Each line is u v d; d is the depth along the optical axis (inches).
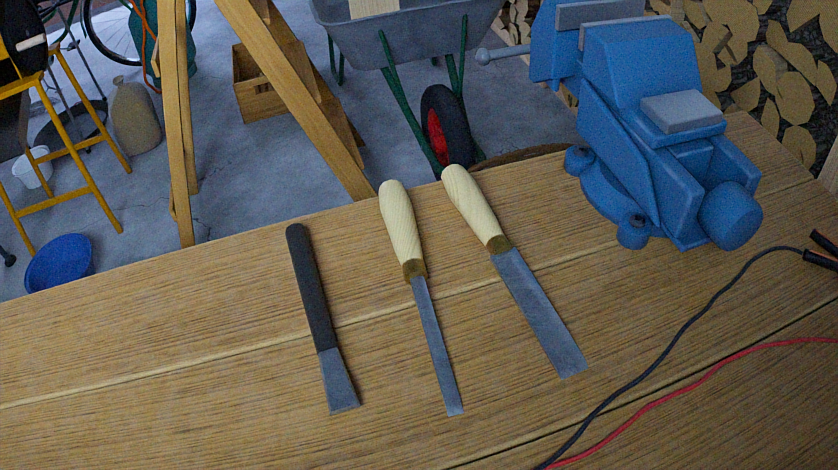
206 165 82.56
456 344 17.33
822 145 38.32
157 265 20.63
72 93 108.06
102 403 16.37
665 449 14.16
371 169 78.35
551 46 22.33
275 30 64.24
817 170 40.23
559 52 22.41
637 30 19.07
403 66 98.24
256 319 18.54
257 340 17.93
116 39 126.54
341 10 83.87
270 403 16.28
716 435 14.18
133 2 82.58
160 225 73.94
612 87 18.74
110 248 71.58
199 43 115.52
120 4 148.09
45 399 16.59
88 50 124.92
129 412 16.14
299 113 55.81
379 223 21.29
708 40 47.51
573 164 21.95
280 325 18.30
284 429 15.65
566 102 85.68
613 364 16.31
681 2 50.97
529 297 17.96
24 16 55.31
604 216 20.65
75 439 15.39
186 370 17.23
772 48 41.09
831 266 17.46
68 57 124.35
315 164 80.19
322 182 77.24
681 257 18.97
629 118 18.78
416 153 80.11
